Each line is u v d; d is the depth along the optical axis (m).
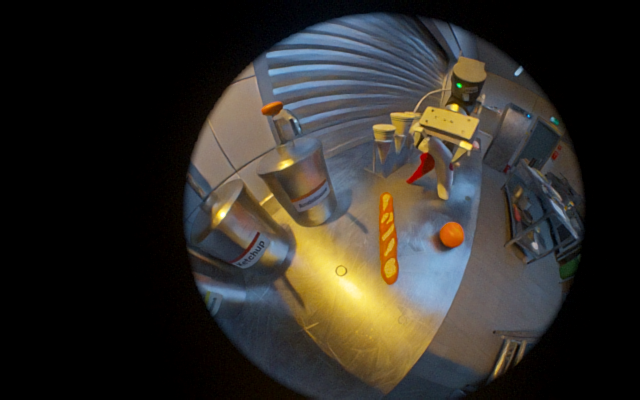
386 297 0.209
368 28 0.192
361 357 0.131
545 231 1.442
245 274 0.184
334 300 0.197
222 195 0.104
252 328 0.112
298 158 0.169
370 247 0.275
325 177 0.254
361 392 0.079
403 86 0.617
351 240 0.283
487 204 1.777
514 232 1.150
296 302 0.180
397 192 0.395
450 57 0.644
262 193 0.267
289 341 0.125
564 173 1.372
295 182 0.189
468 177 0.501
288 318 0.155
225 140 0.116
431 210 0.355
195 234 0.055
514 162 2.668
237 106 0.098
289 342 0.123
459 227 0.259
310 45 0.151
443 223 0.327
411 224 0.320
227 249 0.101
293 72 0.192
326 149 0.499
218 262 0.118
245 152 0.174
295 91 0.248
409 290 0.219
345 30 0.162
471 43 0.542
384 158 0.441
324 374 0.096
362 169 0.471
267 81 0.145
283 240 0.235
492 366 0.378
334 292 0.207
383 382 0.098
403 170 0.481
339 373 0.103
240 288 0.146
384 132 0.339
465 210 0.364
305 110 0.320
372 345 0.148
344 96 0.401
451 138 0.195
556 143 1.228
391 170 0.468
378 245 0.279
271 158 0.168
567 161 1.134
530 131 1.712
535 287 0.816
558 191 1.356
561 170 1.433
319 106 0.351
